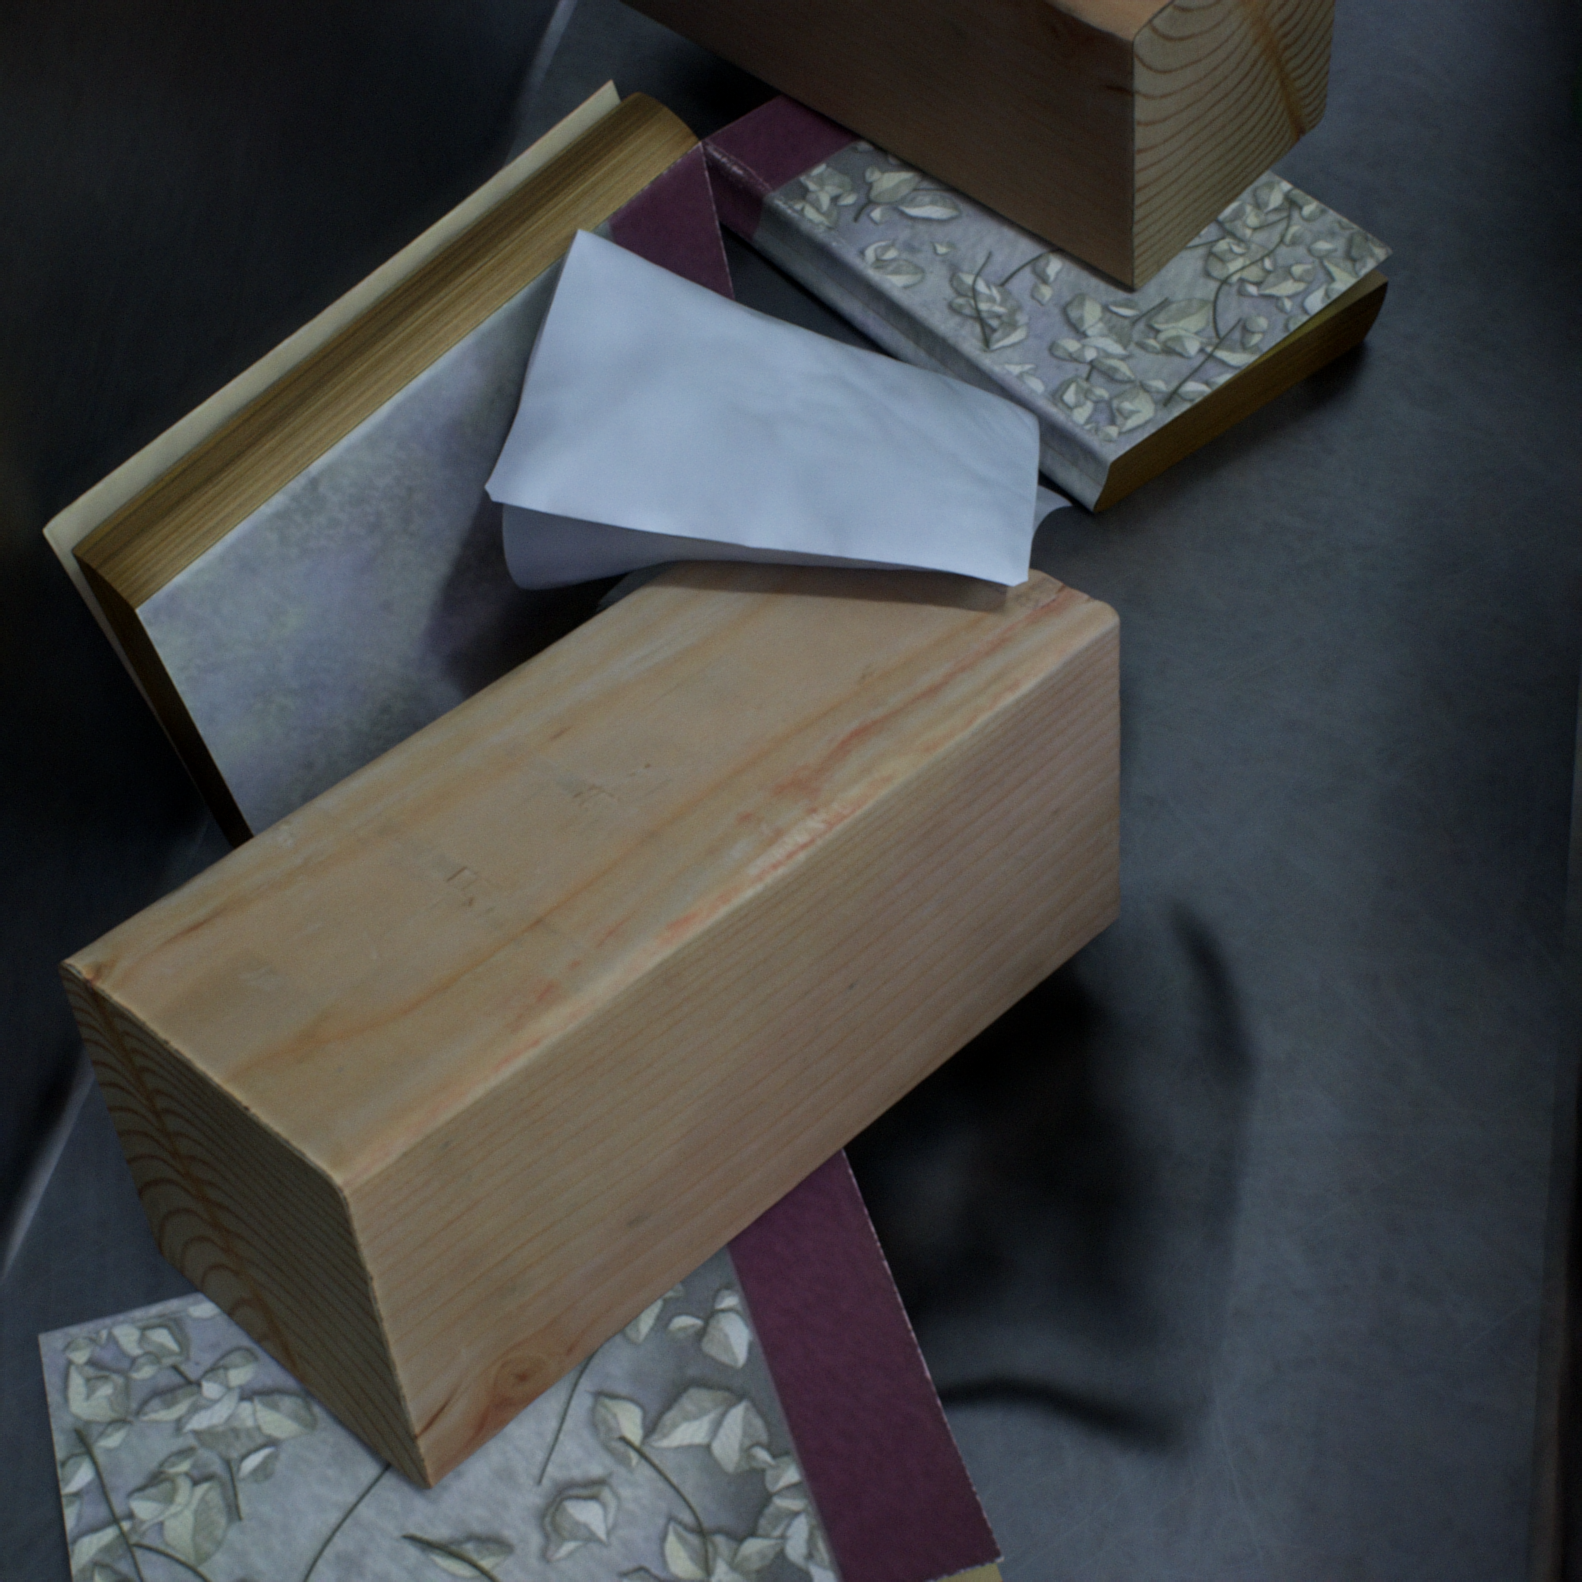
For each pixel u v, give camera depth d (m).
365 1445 0.538
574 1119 0.502
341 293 0.717
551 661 0.567
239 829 0.632
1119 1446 0.561
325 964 0.504
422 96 0.757
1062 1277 0.584
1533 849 0.655
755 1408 0.542
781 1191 0.565
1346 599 0.705
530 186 0.610
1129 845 0.656
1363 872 0.651
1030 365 0.731
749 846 0.520
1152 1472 0.557
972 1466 0.558
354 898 0.517
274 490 0.575
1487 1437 0.562
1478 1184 0.599
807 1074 0.554
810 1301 0.558
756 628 0.570
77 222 0.571
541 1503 0.529
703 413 0.574
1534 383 0.754
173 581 0.565
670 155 0.617
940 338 0.741
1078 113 0.707
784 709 0.550
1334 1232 0.591
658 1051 0.513
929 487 0.567
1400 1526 0.550
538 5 0.844
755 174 0.780
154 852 0.646
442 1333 0.501
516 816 0.531
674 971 0.506
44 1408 0.566
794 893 0.523
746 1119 0.544
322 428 0.581
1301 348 0.743
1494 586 0.708
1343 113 0.827
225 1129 0.492
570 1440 0.538
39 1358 0.573
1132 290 0.746
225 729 0.601
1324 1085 0.614
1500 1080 0.615
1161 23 0.677
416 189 0.761
